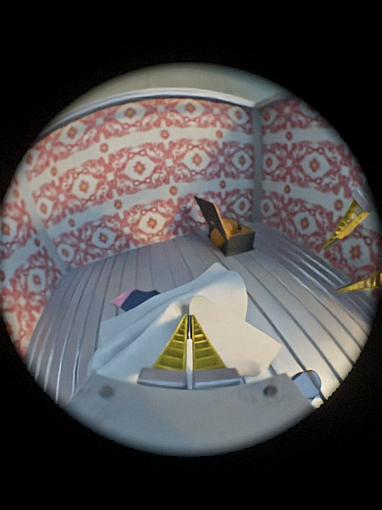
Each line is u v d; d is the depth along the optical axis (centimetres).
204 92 23.1
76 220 38.5
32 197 24.6
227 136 37.8
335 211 23.3
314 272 28.6
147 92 19.8
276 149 34.8
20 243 21.4
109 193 38.6
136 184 40.4
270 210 52.9
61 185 29.1
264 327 20.7
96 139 25.9
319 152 19.8
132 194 41.9
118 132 27.4
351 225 7.6
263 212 57.9
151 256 49.1
